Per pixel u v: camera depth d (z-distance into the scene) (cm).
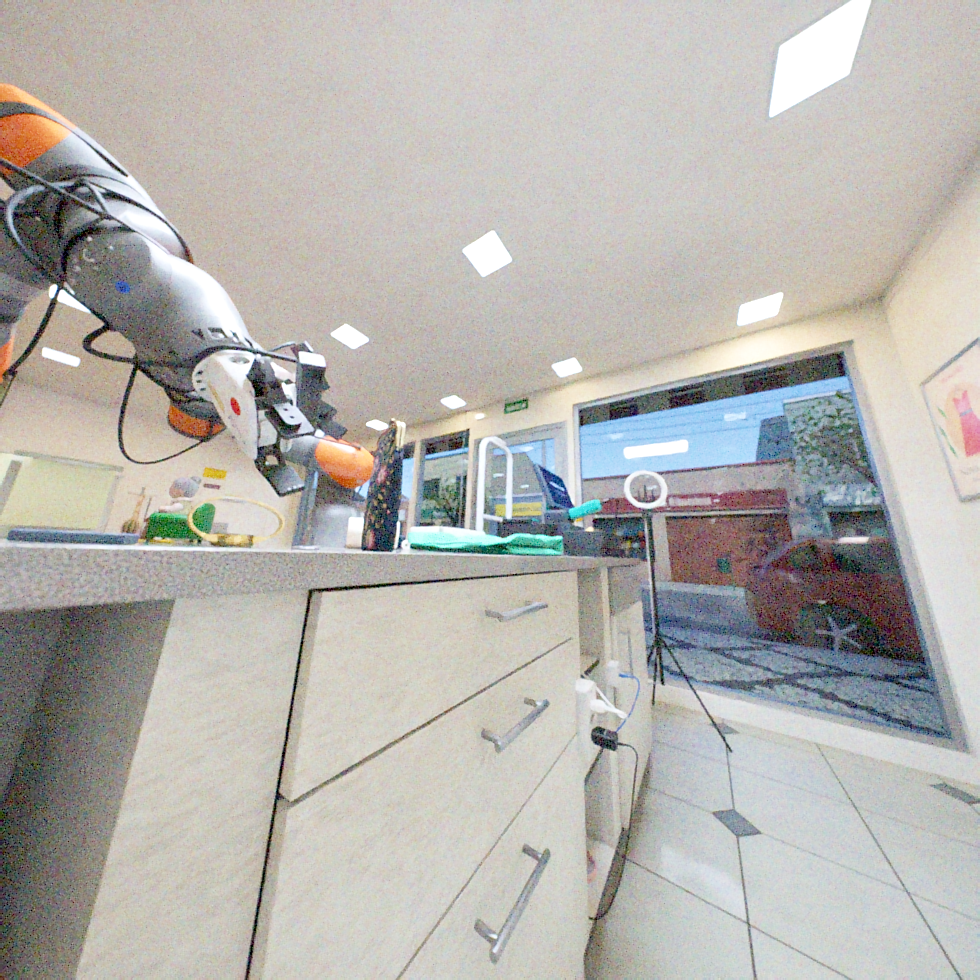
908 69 103.7
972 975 73.6
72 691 33.1
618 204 146.9
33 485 27.7
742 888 91.1
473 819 39.9
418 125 122.3
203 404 73.1
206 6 96.9
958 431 147.9
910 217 147.5
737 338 229.7
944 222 140.8
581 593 110.2
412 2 94.8
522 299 204.3
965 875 97.6
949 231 140.4
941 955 77.1
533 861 50.4
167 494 433.2
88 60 108.9
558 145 126.6
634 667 127.7
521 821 48.8
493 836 42.8
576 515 98.5
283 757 53.1
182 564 19.3
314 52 105.1
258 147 131.1
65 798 25.3
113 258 33.8
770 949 77.0
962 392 143.1
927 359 162.0
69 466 29.5
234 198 150.9
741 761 148.8
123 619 27.7
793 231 155.8
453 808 37.3
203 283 40.0
